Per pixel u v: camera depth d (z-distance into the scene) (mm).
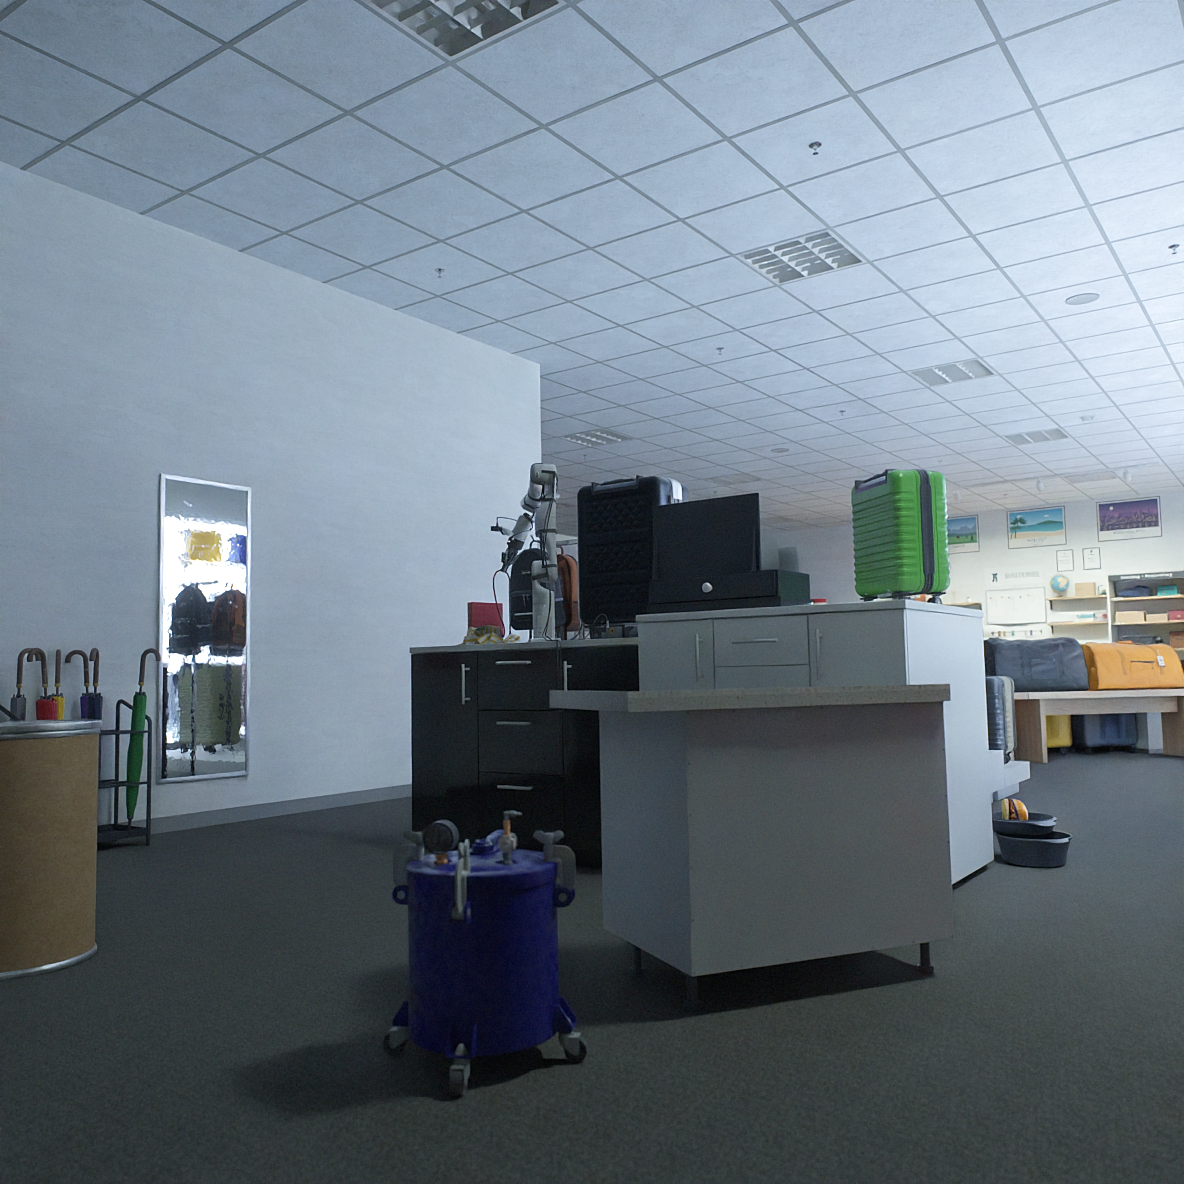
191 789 5433
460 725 4443
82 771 2873
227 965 2776
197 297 5642
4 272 4813
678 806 2348
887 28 3953
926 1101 1818
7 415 4784
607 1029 2217
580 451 11285
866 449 11462
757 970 2634
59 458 4969
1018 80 4317
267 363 5993
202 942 3027
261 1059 2080
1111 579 14467
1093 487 14180
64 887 2798
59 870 2788
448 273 6257
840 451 11540
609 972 2641
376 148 4771
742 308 6953
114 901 3624
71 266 5076
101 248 5208
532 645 4233
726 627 3639
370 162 4899
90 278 5152
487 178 5076
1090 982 2485
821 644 3429
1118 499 14988
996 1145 1646
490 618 4838
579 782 4061
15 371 4826
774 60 4145
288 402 6099
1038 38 4035
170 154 4792
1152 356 8216
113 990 2570
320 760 6131
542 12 3814
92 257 5167
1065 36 4026
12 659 4737
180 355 5535
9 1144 1719
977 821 3785
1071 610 15277
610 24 3896
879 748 2520
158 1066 2054
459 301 6725
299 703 6032
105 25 3849
